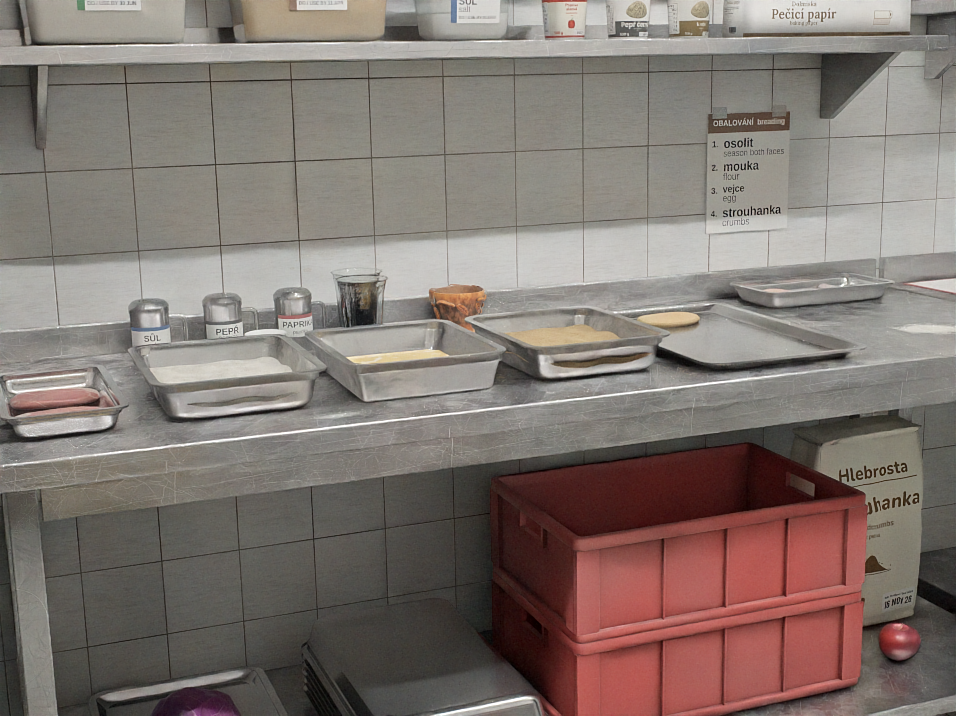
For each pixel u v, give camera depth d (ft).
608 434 7.005
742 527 7.840
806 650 8.193
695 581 7.792
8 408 6.433
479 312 8.492
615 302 9.286
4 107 7.709
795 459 9.028
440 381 6.874
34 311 7.987
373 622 8.342
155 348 7.259
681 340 8.099
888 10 8.817
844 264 9.928
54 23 7.007
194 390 6.388
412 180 8.693
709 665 7.946
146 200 8.102
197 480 6.243
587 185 9.158
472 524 9.336
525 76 8.841
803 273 9.810
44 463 5.874
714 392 7.079
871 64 9.123
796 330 8.163
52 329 7.937
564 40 7.861
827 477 8.439
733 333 8.279
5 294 7.909
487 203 8.915
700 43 8.190
